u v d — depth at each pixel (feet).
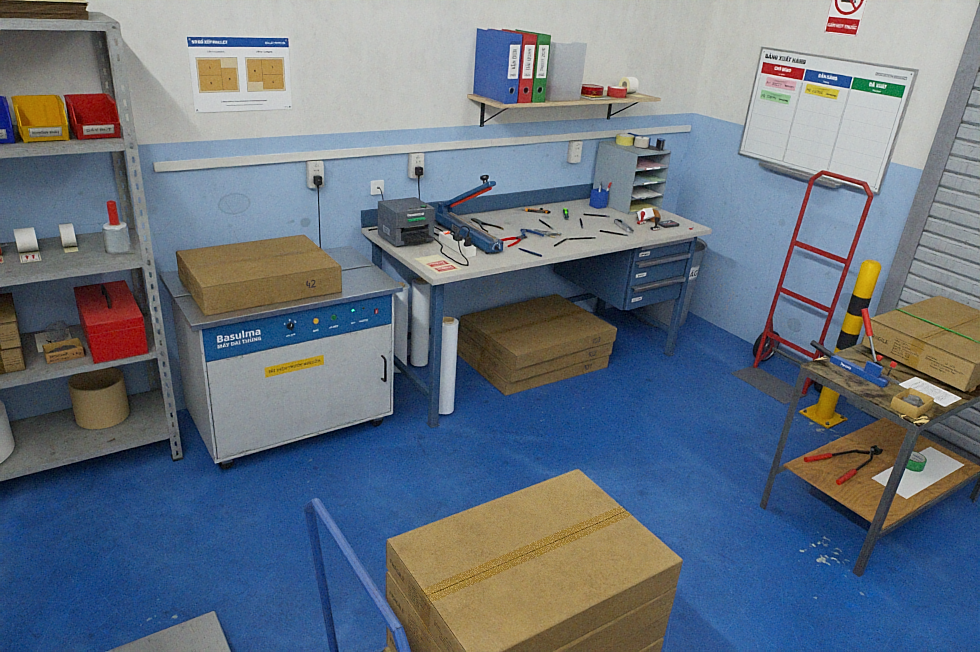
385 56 11.224
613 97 13.083
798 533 10.074
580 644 5.847
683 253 13.484
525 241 12.101
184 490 10.009
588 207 14.128
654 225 13.377
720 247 15.557
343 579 8.772
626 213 13.902
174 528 9.344
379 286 10.513
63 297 10.087
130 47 9.313
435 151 12.391
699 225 13.567
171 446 10.434
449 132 12.390
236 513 9.672
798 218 13.128
